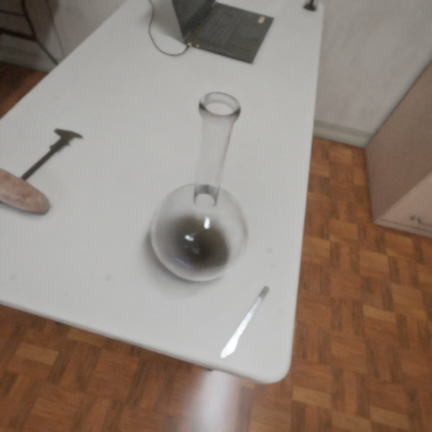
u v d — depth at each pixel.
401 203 1.393
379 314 1.289
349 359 1.172
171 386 1.054
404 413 1.089
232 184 0.645
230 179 0.653
